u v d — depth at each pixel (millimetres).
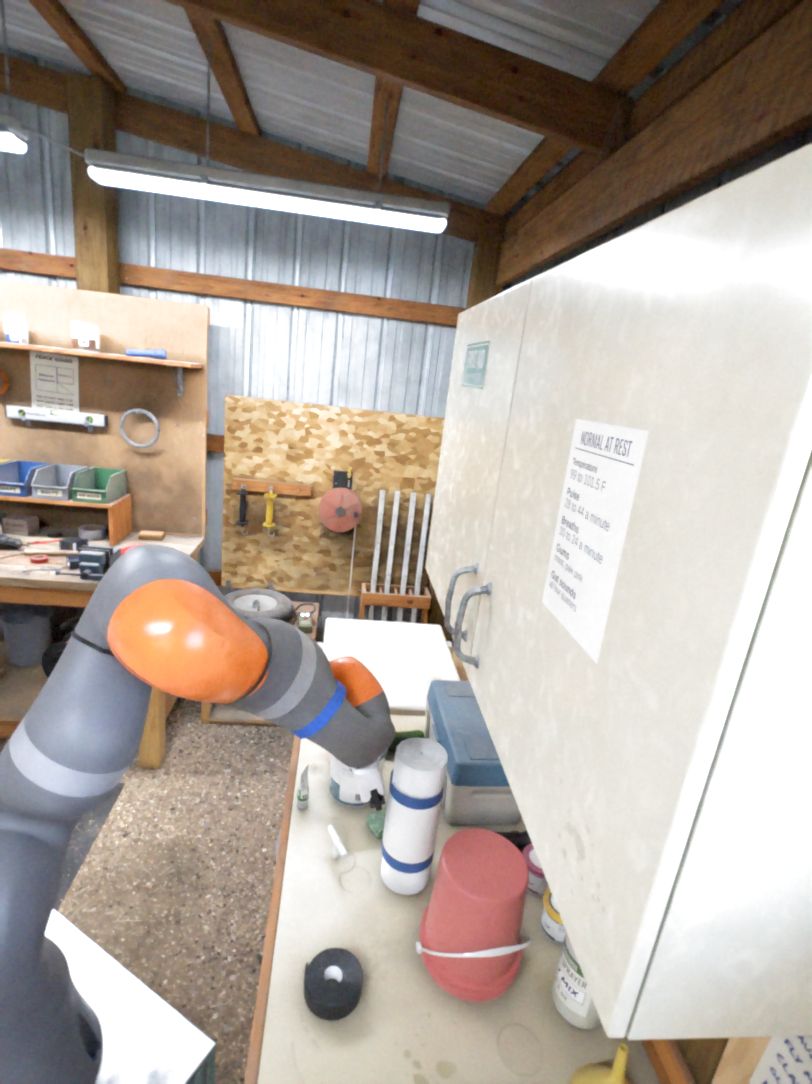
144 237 2642
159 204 2607
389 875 1092
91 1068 808
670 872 398
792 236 321
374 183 2622
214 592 659
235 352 2823
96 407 2660
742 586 338
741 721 364
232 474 2940
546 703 618
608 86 1482
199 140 2513
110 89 2394
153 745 2486
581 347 600
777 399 322
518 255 2325
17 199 2553
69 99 2315
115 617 608
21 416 2601
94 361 2601
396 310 2792
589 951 483
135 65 2230
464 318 1235
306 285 2762
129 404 2669
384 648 2076
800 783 384
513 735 714
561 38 1414
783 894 414
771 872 407
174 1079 826
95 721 641
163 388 2661
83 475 2626
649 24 1230
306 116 2272
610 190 1513
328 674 822
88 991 925
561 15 1333
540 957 1002
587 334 588
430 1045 851
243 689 682
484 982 910
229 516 3004
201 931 1841
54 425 2667
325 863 1141
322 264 2741
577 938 506
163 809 2310
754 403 340
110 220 2495
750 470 339
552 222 1947
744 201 363
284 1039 838
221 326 2782
